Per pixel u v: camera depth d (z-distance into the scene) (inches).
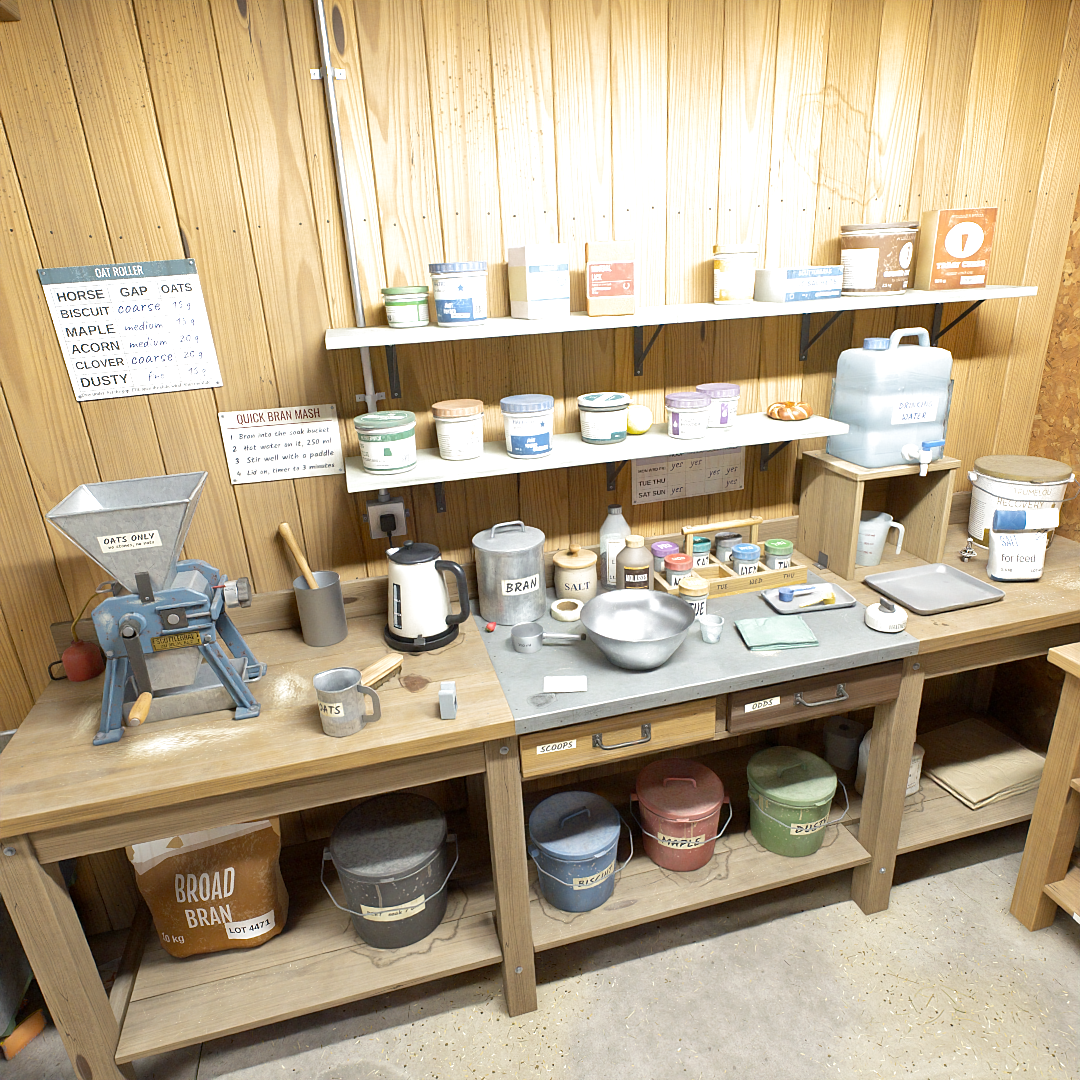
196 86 58.14
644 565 72.53
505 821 62.26
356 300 65.33
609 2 63.82
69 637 68.92
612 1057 66.53
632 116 67.14
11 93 55.41
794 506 86.01
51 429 63.59
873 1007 69.68
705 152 69.87
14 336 60.62
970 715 97.84
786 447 82.99
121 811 51.77
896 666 67.41
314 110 60.72
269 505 70.51
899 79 72.26
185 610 56.43
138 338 62.77
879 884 77.87
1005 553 74.78
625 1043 67.65
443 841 68.45
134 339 62.72
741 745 96.40
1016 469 81.19
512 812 62.13
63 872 70.28
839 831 79.79
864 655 64.72
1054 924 77.05
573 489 78.04
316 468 70.24
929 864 85.20
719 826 81.34
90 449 64.96
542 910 72.05
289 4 57.93
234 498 69.60
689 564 74.78
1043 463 82.78
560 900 71.30
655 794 75.14
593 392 74.99
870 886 77.62
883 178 75.26
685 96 67.74
